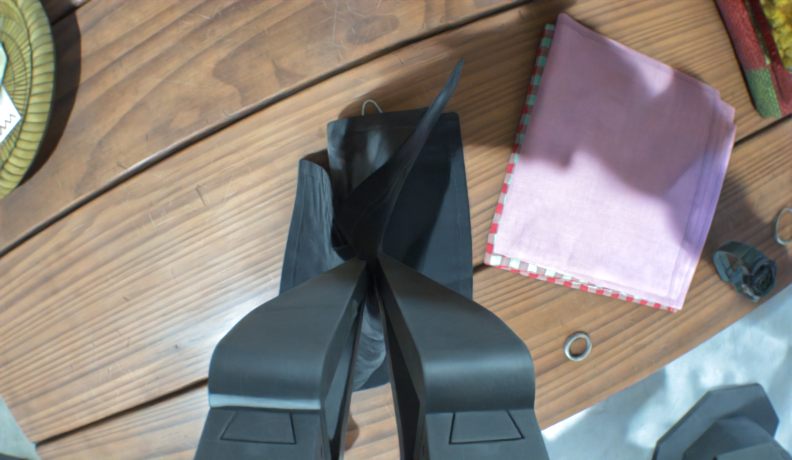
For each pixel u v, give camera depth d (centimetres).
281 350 7.1
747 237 30.4
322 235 25.8
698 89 27.9
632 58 27.3
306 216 27.0
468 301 9.7
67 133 25.7
